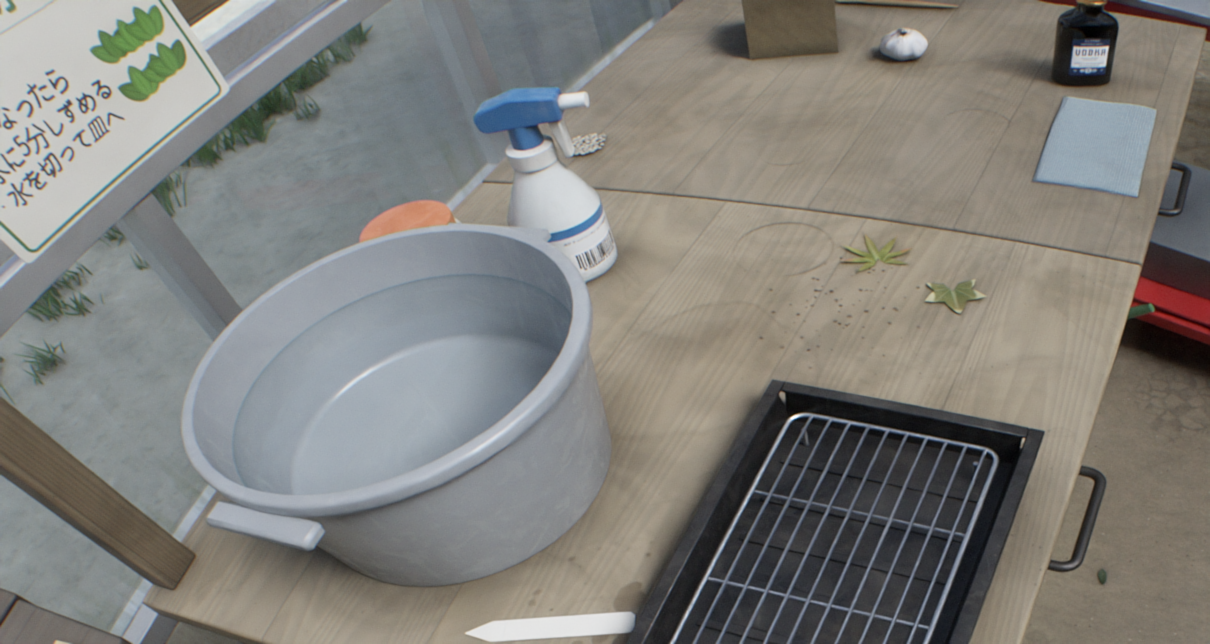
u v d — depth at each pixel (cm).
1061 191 89.7
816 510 72.7
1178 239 162.1
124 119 49.0
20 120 43.4
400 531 61.2
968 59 102.4
